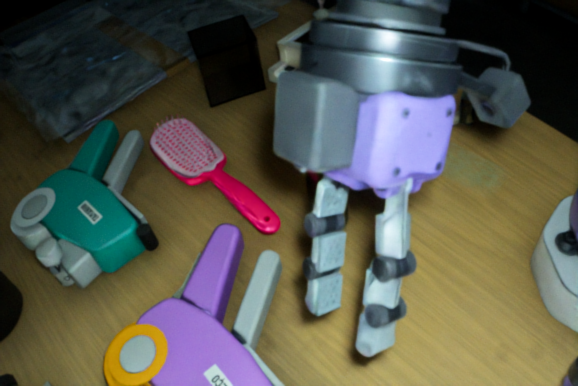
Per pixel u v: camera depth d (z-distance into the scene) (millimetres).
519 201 510
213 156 498
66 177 460
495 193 513
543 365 430
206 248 429
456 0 2267
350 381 416
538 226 497
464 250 478
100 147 488
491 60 2014
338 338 432
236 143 533
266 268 424
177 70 595
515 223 496
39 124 535
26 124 556
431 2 163
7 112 569
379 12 163
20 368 404
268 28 647
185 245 469
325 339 431
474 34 2110
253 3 608
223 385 368
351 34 162
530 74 1985
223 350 381
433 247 478
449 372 423
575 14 2062
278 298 447
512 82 238
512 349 435
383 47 163
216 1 672
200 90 578
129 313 434
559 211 446
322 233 256
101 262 432
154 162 519
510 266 473
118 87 536
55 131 548
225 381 370
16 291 423
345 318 441
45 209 440
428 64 169
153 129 544
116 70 587
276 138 193
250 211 455
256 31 644
